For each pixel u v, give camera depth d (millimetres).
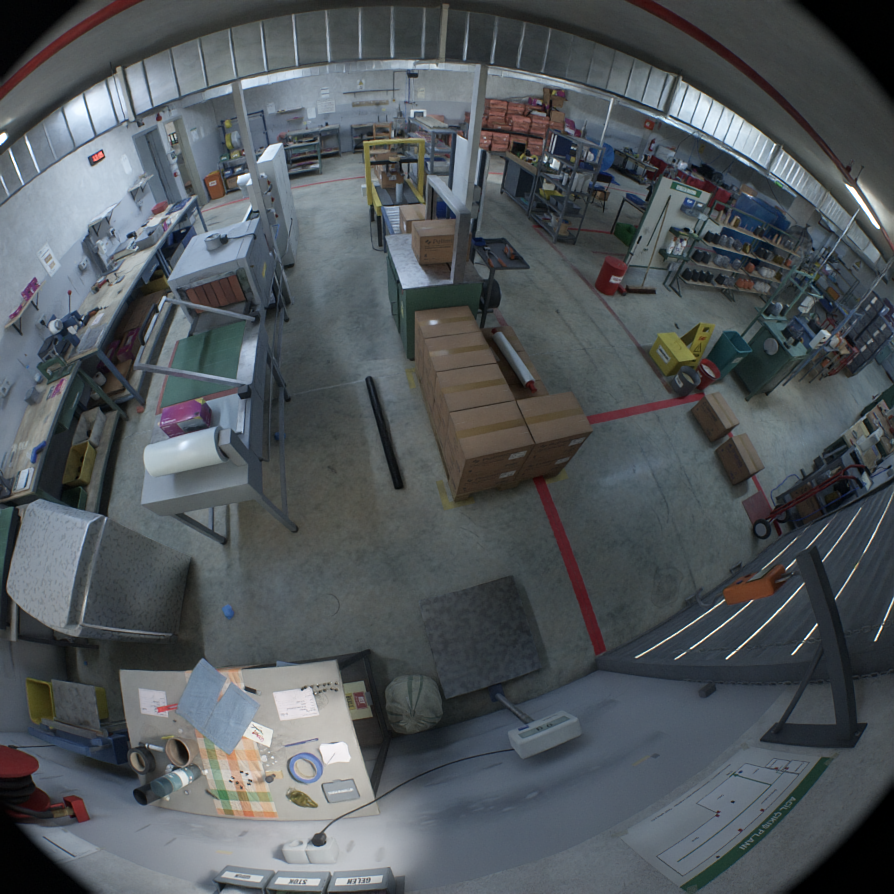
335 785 735
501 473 2062
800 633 695
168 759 672
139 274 2381
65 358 1772
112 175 2231
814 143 809
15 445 1308
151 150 3175
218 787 661
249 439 1518
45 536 990
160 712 767
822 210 2046
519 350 2529
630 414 2792
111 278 2374
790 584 1155
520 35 1017
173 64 694
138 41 419
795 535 1916
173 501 1346
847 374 3910
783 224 4325
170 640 1551
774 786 243
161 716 759
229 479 1398
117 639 1125
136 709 745
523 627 1823
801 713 387
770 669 621
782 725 382
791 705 376
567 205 4036
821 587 368
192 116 3875
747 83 666
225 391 1641
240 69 893
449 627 1812
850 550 924
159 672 849
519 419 1893
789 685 493
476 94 1646
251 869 323
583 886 252
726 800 301
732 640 1035
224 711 825
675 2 298
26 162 566
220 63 816
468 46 1071
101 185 2089
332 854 455
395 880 365
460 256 2084
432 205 2422
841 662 280
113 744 713
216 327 1916
